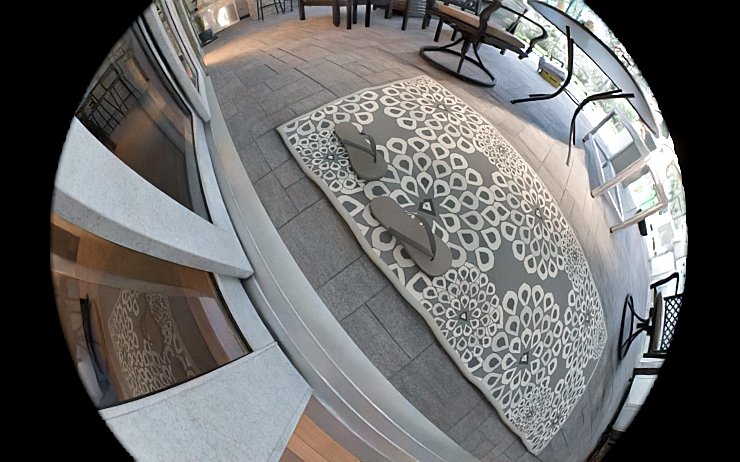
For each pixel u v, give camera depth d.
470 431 0.342
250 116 0.607
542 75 1.248
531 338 0.423
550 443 0.255
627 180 0.793
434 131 0.606
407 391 0.388
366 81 0.689
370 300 0.450
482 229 0.510
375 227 0.489
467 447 0.320
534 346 0.414
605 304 0.461
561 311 0.448
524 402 0.355
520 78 0.998
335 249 0.478
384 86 0.669
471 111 0.666
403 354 0.416
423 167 0.554
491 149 0.609
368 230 0.486
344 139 0.523
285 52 0.812
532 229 0.526
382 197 0.498
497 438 0.321
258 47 0.891
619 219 0.489
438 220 0.508
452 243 0.493
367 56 0.784
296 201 0.508
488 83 0.759
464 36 0.612
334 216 0.502
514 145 0.646
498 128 0.667
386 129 0.591
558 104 1.011
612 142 0.908
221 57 0.901
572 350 0.401
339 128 0.563
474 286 0.464
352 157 0.531
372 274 0.466
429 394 0.386
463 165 0.570
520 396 0.363
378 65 0.749
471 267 0.478
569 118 0.960
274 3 1.282
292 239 0.479
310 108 0.620
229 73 0.757
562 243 0.523
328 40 0.874
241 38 1.077
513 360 0.405
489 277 0.473
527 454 0.261
